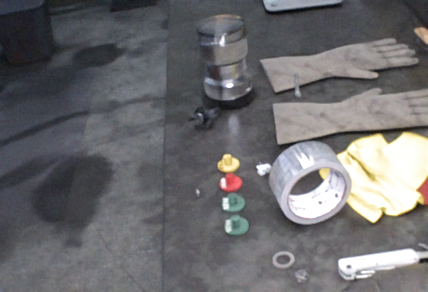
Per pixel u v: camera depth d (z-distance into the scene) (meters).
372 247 0.853
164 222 0.963
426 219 0.884
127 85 3.265
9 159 2.778
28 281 2.089
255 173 1.040
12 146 2.875
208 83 1.218
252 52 1.439
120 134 2.849
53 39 3.793
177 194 1.019
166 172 1.076
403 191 0.911
